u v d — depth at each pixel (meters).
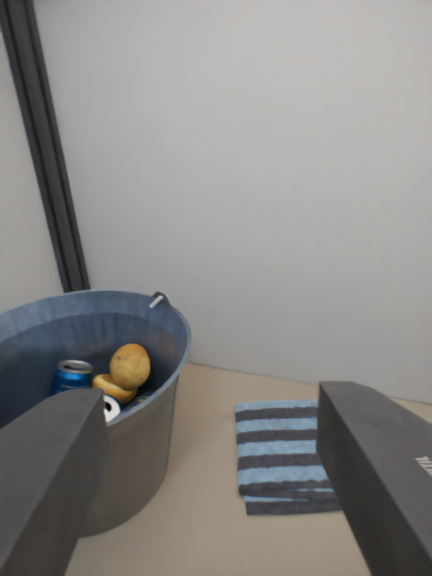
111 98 0.601
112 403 0.546
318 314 0.675
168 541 0.484
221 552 0.471
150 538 0.487
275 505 0.517
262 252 0.650
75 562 0.463
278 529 0.496
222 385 0.750
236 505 0.526
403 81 0.485
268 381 0.759
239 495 0.539
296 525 0.500
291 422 0.640
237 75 0.535
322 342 0.700
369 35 0.473
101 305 0.620
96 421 0.105
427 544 0.059
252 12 0.496
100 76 0.590
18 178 0.625
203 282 0.712
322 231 0.604
